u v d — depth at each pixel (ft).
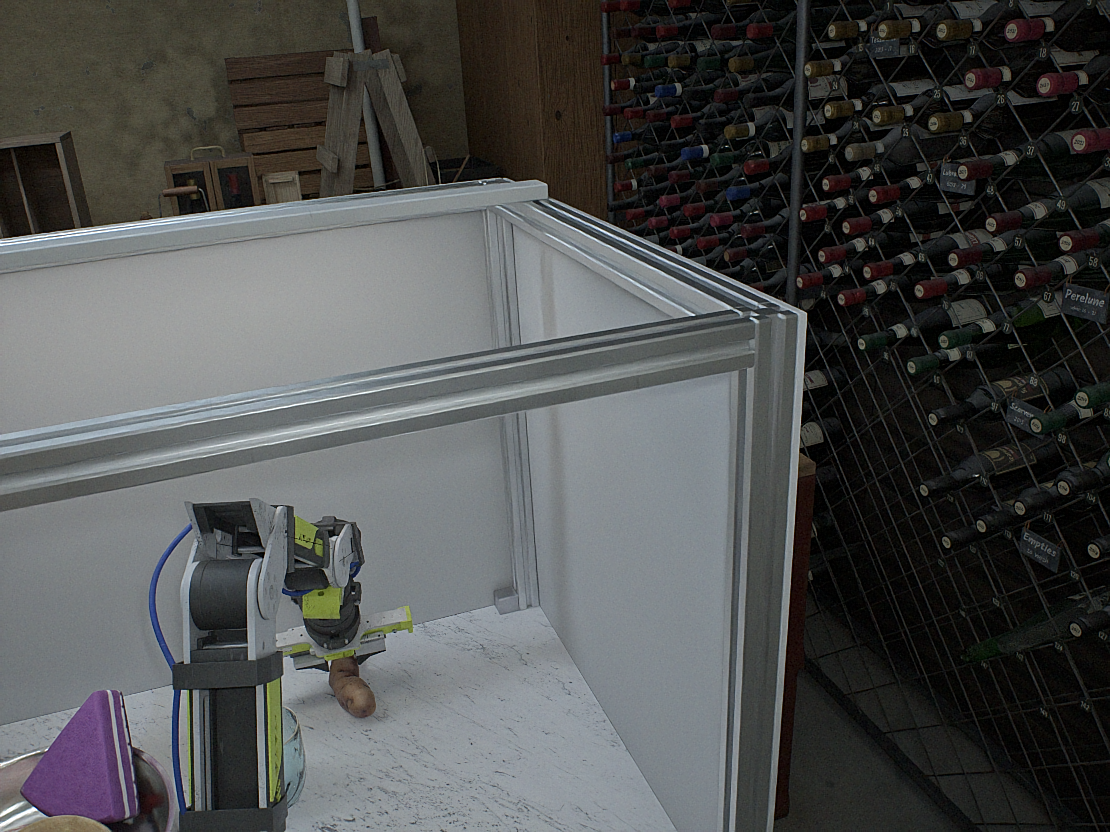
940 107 5.123
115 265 3.214
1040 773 6.169
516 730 3.536
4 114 9.824
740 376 1.891
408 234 3.542
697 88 7.121
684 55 7.232
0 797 3.174
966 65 5.668
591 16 8.773
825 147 5.836
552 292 3.257
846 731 7.109
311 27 10.608
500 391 1.668
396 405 1.608
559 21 8.685
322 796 3.270
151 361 3.377
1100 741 5.619
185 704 3.764
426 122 11.470
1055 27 4.155
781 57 6.462
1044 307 5.045
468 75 11.125
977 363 5.048
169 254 3.265
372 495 3.892
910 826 6.225
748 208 7.118
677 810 3.010
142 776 3.215
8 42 9.589
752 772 2.302
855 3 6.524
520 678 3.819
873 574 7.643
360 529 3.930
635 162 8.391
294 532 2.679
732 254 6.946
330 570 3.105
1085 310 4.280
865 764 6.780
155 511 3.588
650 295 2.233
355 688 3.607
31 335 3.199
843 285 6.705
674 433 2.486
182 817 2.296
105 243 2.678
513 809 3.174
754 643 2.101
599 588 3.372
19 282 3.124
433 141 11.586
